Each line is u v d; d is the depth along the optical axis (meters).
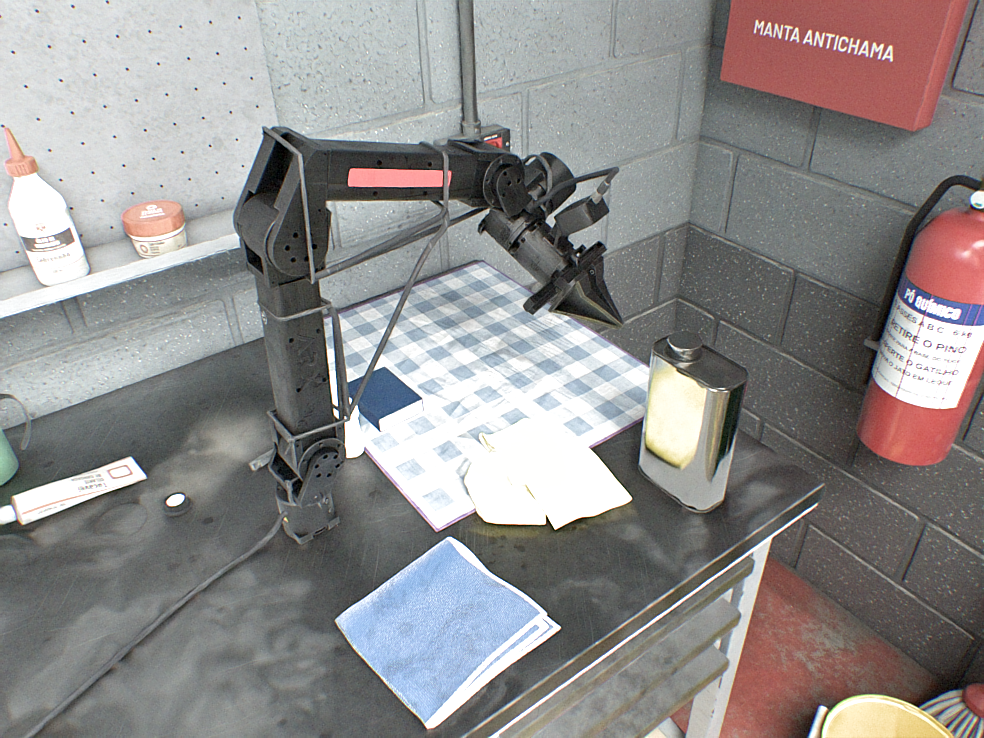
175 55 0.980
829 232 1.507
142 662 0.777
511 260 1.521
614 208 1.628
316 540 0.900
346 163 0.714
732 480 0.961
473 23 1.197
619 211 1.642
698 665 1.084
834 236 1.501
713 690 1.226
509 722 0.744
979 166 1.244
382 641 0.781
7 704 0.745
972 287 1.149
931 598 1.622
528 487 0.934
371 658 0.767
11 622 0.821
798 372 1.694
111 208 1.019
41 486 0.941
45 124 0.932
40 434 1.073
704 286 1.830
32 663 0.780
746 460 0.989
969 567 1.522
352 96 1.167
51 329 1.067
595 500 0.927
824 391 1.655
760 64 1.439
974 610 1.548
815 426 1.710
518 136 1.389
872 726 1.439
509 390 1.121
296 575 0.860
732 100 1.580
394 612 0.809
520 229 0.886
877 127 1.355
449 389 1.127
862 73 1.290
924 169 1.316
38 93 0.913
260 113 1.077
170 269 1.125
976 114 1.221
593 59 1.409
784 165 1.539
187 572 0.868
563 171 0.901
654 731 1.411
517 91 1.346
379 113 1.206
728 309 1.794
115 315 1.109
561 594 0.828
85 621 0.819
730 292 1.770
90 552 0.896
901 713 1.400
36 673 0.771
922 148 1.306
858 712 1.420
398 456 1.012
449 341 1.230
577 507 0.912
